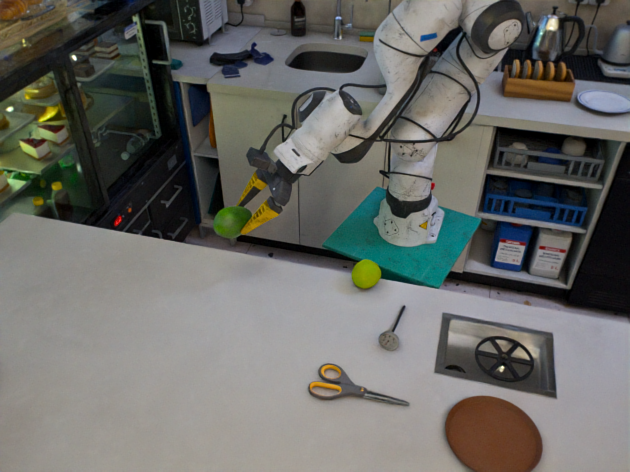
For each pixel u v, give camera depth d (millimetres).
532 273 2583
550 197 2435
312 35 2792
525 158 2290
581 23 2312
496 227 2652
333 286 1398
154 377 1185
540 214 2386
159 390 1160
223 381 1177
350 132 1196
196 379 1181
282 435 1079
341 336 1272
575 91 2277
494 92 2272
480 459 1036
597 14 2467
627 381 1174
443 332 1276
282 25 2864
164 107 2485
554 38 2349
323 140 1175
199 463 1035
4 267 1457
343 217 2616
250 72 2437
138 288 1395
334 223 2652
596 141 2457
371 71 2441
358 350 1240
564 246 2452
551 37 2348
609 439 1070
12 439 1074
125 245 1525
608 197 2213
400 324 1299
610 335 1271
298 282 1410
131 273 1438
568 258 2601
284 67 2478
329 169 2478
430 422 1100
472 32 1113
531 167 2274
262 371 1197
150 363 1214
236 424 1098
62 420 1106
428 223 1538
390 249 1552
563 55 2413
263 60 2531
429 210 1538
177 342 1260
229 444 1065
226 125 2483
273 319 1313
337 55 2737
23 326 1298
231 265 1460
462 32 1189
